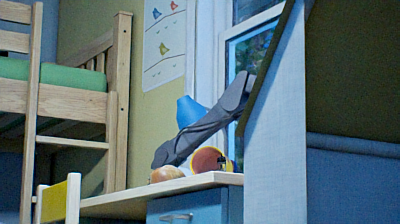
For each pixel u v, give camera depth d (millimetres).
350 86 1054
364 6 999
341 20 995
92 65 3829
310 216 1039
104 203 2178
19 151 4228
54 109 3315
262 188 958
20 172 4274
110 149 3363
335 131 1081
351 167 1089
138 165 3365
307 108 1042
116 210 2370
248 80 2226
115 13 3560
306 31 982
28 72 3324
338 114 1069
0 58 3279
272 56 980
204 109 2579
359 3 994
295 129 913
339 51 1018
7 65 3284
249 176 987
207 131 2270
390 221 1108
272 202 935
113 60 3525
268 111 968
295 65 929
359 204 1085
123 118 3451
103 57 3724
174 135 3109
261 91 987
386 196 1112
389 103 1097
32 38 3291
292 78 931
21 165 4284
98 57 3759
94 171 3787
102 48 3706
